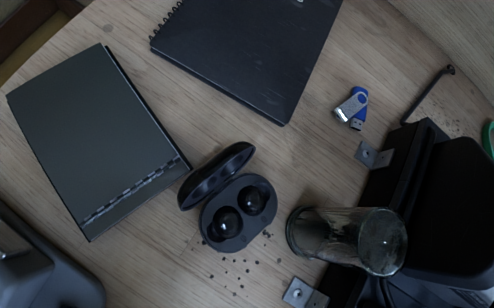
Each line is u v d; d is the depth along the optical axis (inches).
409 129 9.65
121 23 9.17
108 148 7.45
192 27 9.32
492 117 13.67
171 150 7.91
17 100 7.03
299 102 10.24
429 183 7.72
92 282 6.66
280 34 10.23
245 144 6.78
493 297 5.09
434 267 5.80
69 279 6.47
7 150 7.24
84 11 8.92
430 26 12.96
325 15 11.13
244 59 9.53
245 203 7.57
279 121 9.68
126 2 9.42
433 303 7.31
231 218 7.32
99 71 7.88
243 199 7.61
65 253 7.05
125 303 7.15
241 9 10.06
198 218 8.26
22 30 37.86
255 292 8.15
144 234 7.75
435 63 13.16
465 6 10.87
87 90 7.65
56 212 7.25
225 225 7.23
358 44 11.85
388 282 7.10
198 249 8.04
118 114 7.74
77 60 7.77
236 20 9.87
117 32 9.05
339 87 10.92
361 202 9.61
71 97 7.48
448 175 7.18
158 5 9.72
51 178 6.85
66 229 7.22
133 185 7.40
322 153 9.95
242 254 8.34
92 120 7.50
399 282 7.17
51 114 7.22
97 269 7.18
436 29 12.87
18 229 6.41
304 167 9.62
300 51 10.27
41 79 7.35
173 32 9.08
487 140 12.45
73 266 6.67
